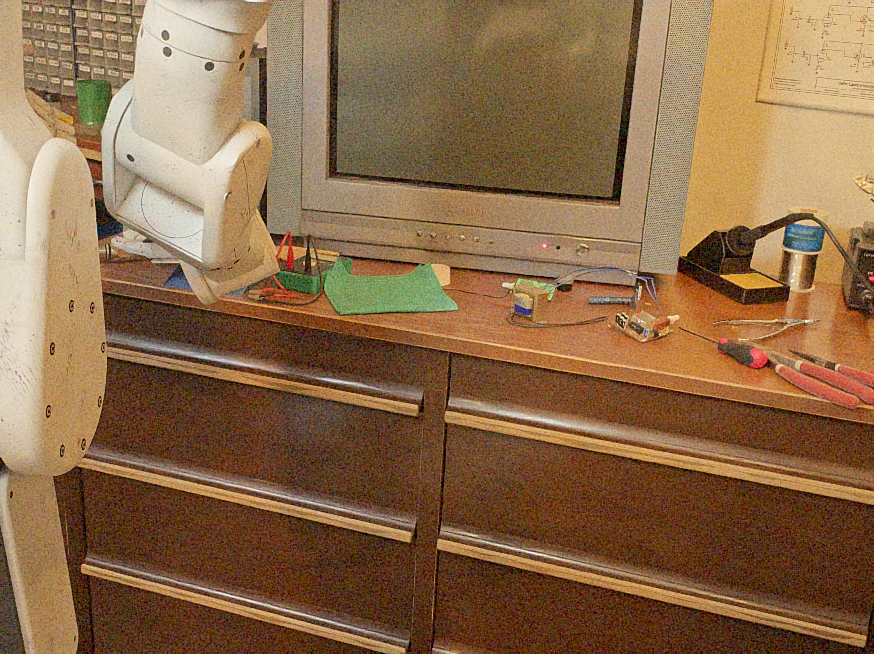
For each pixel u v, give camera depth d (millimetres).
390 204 1525
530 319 1349
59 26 2563
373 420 1379
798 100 1680
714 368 1223
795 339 1336
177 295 1392
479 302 1410
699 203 1830
